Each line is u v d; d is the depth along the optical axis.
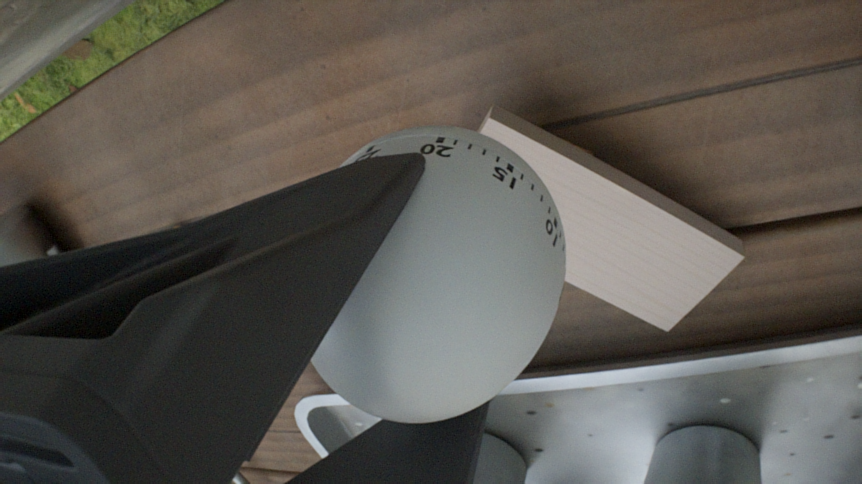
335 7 0.237
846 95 0.189
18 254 0.356
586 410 0.312
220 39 0.263
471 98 0.241
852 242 0.216
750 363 0.236
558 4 0.209
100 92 0.306
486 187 0.127
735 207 0.227
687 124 0.217
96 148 0.332
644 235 0.228
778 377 0.260
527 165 0.144
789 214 0.221
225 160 0.302
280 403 0.078
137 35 1.274
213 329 0.067
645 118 0.221
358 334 0.115
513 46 0.223
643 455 0.317
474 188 0.126
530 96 0.232
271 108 0.275
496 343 0.119
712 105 0.209
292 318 0.081
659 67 0.209
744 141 0.212
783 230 0.227
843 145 0.198
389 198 0.109
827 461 0.277
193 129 0.298
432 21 0.228
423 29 0.231
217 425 0.066
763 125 0.206
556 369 0.294
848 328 0.228
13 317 0.100
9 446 0.057
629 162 0.233
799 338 0.237
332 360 0.120
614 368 0.264
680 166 0.227
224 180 0.310
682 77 0.208
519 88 0.232
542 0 0.210
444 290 0.115
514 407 0.328
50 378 0.054
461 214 0.121
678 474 0.269
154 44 0.278
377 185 0.111
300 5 0.241
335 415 0.383
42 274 0.100
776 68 0.193
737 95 0.204
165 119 0.301
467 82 0.237
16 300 0.100
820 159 0.204
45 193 0.375
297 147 0.283
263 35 0.255
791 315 0.244
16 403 0.052
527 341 0.127
